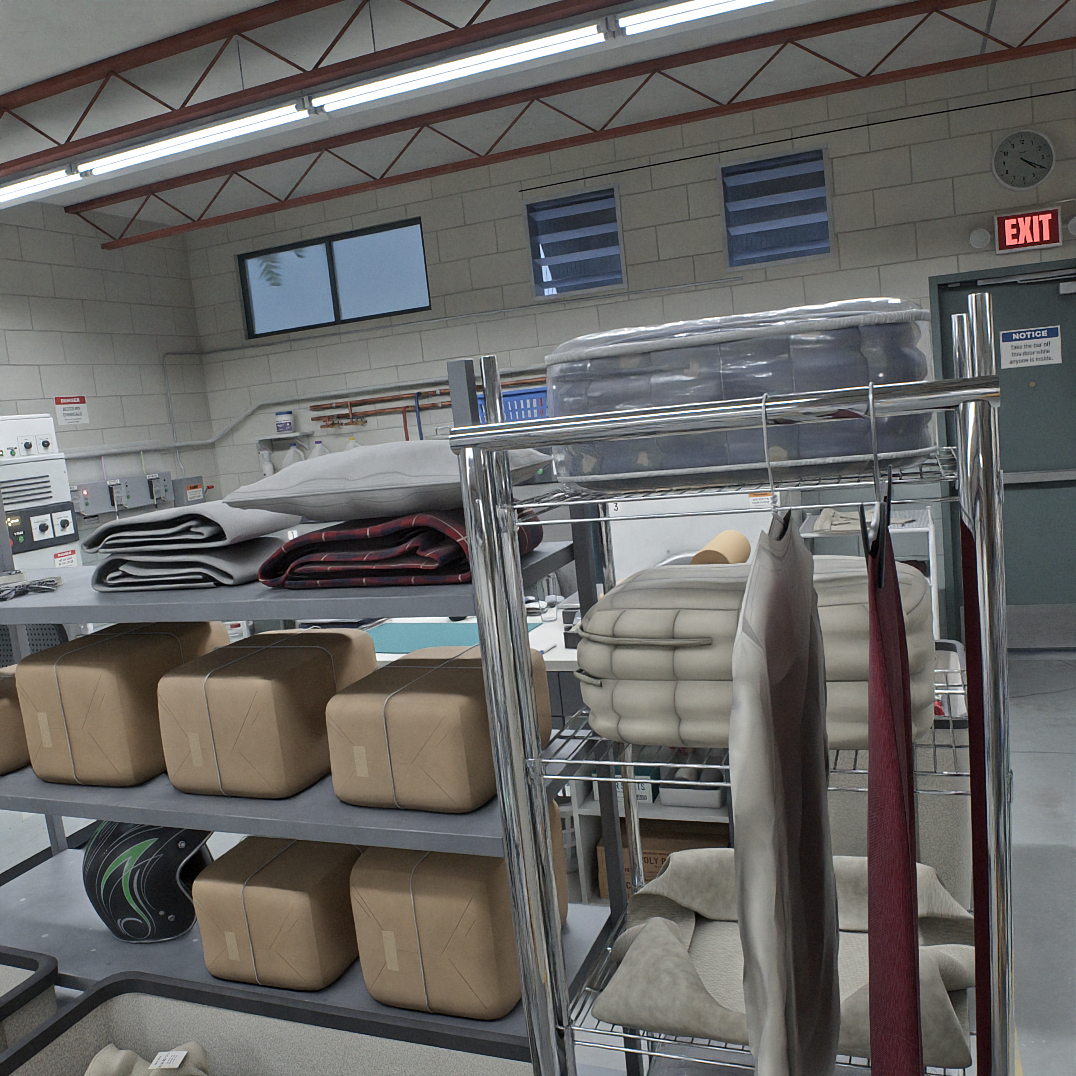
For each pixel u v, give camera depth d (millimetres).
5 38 3354
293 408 6656
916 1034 668
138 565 1700
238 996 1555
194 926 1913
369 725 1485
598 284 6286
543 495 1423
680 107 5167
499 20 3071
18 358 5413
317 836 1492
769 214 5662
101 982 1628
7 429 4608
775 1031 686
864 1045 1205
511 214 5856
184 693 1614
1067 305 4949
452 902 1483
